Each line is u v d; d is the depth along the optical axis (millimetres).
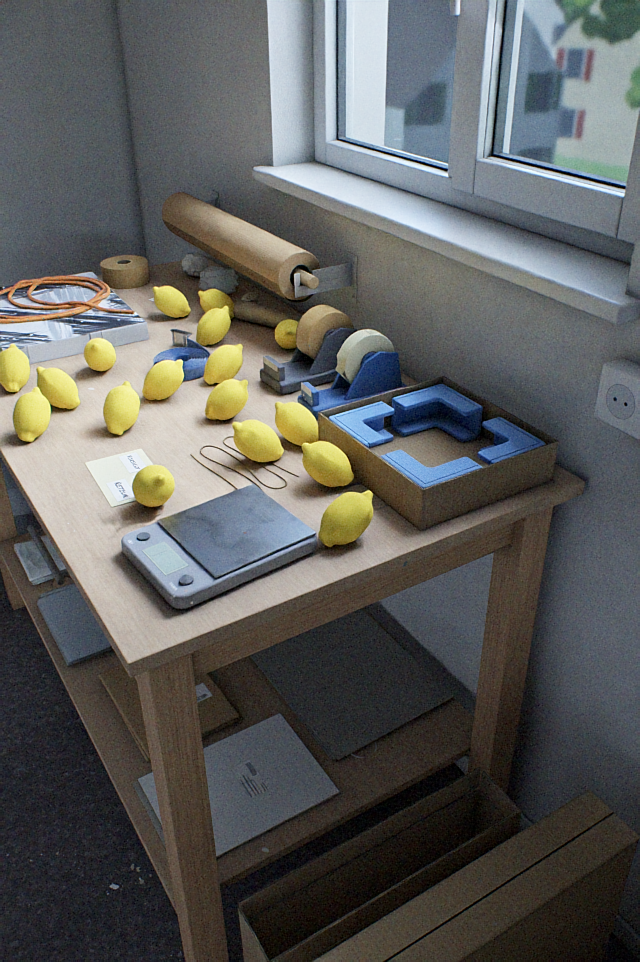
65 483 1330
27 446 1432
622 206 1227
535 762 1677
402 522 1229
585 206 1283
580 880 1213
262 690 1819
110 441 1444
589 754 1523
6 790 1897
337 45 1784
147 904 1665
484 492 1246
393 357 1513
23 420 1417
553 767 1629
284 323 1721
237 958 1573
